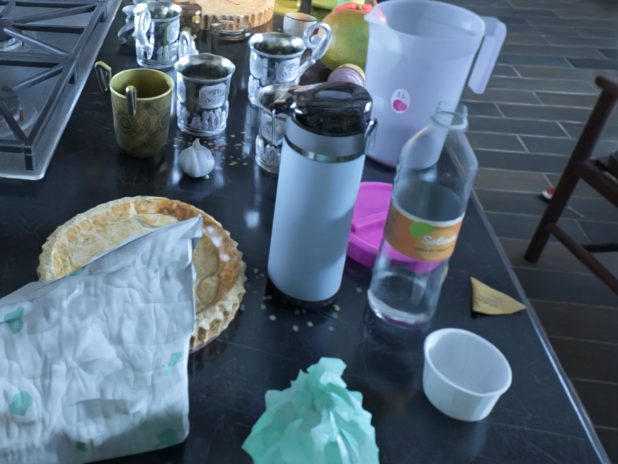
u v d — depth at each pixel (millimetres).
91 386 537
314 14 1452
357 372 639
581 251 1817
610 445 1498
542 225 1950
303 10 1475
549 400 607
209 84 973
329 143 602
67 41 1347
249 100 1119
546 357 649
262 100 934
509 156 2515
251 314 706
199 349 668
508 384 571
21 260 789
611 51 3298
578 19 3667
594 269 1764
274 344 671
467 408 580
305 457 491
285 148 645
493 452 565
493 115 2784
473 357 623
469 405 577
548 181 2372
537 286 1929
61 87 1078
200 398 618
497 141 2609
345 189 628
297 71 1073
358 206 822
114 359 540
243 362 652
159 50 1214
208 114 1001
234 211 859
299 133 617
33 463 555
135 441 568
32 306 546
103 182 923
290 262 683
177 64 1021
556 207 1900
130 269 542
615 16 3691
